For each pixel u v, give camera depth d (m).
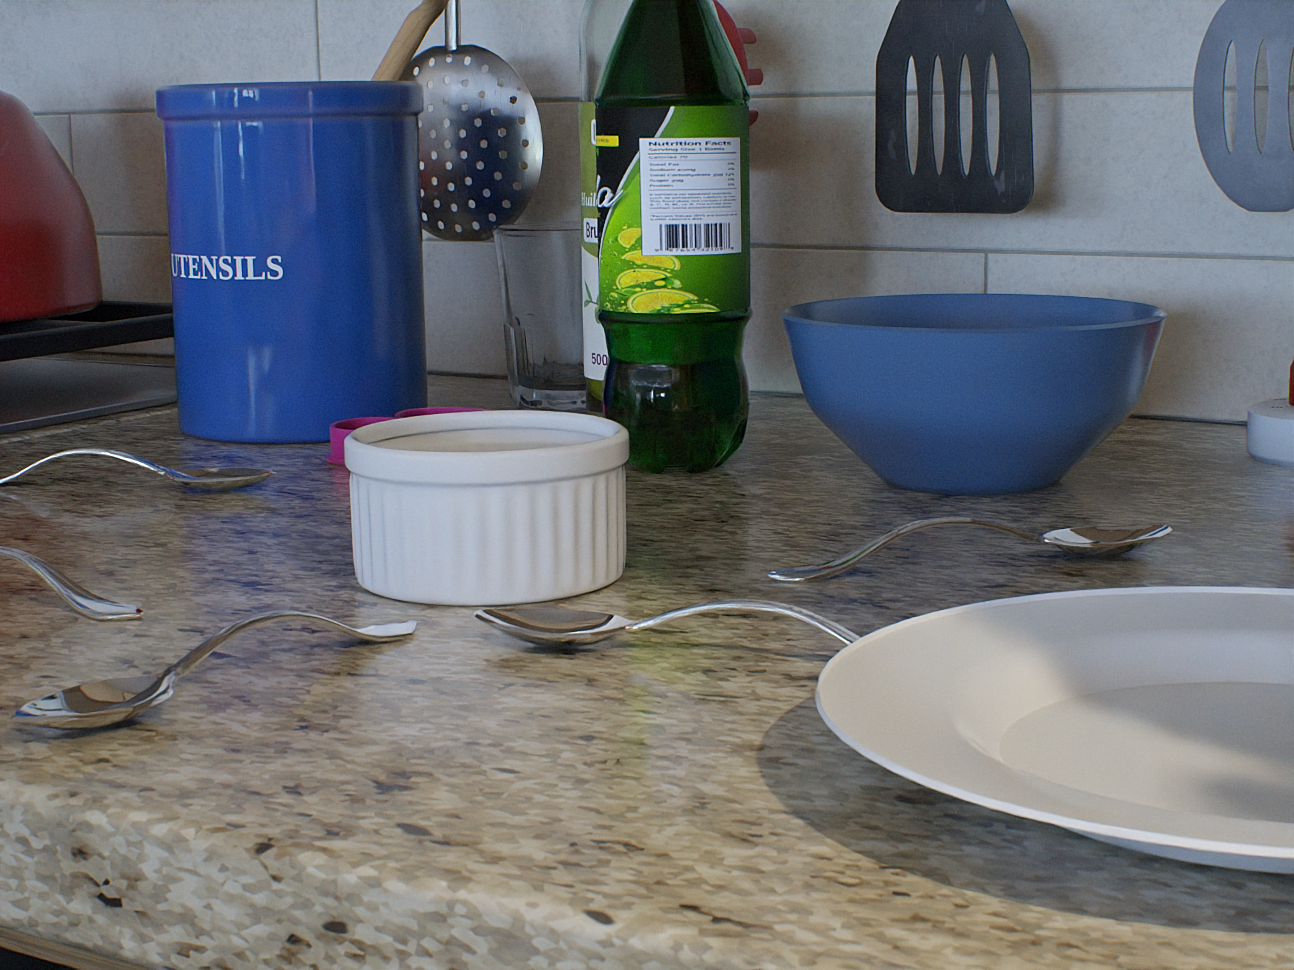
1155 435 0.915
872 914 0.373
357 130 0.915
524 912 0.383
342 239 0.919
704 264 0.810
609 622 0.571
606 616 0.574
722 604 0.549
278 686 0.531
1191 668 0.502
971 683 0.471
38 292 1.069
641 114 0.799
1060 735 0.462
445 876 0.396
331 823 0.426
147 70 1.257
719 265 0.813
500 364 1.156
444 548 0.611
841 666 0.471
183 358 0.947
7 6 1.311
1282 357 0.932
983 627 0.508
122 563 0.683
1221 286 0.941
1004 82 0.906
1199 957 0.351
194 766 0.466
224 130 0.906
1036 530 0.712
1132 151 0.952
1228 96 0.925
